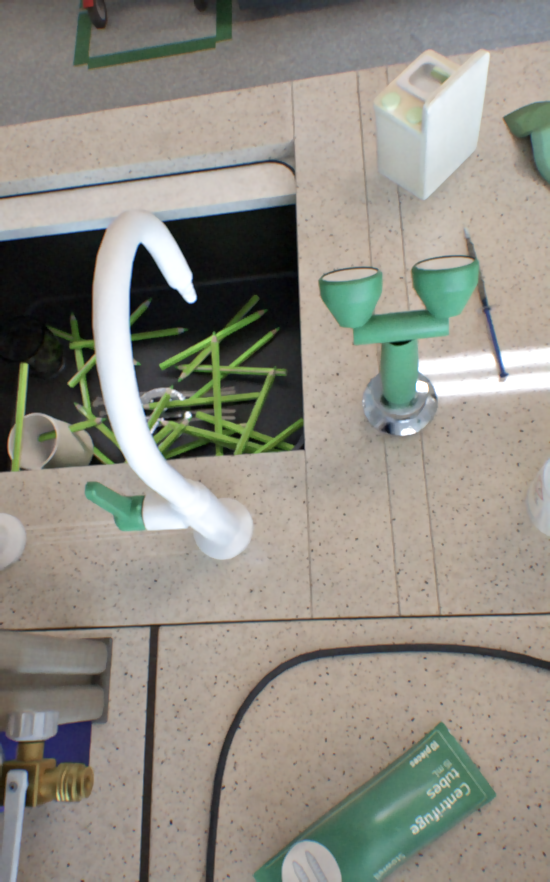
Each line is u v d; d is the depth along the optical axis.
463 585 0.602
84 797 0.430
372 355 0.690
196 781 0.588
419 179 0.713
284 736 0.587
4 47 2.270
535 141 0.700
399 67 0.805
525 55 0.778
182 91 2.065
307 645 0.608
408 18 2.004
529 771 0.547
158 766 0.597
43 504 0.700
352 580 0.619
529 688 0.566
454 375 0.667
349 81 0.811
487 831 0.538
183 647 0.627
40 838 0.595
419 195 0.736
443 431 0.650
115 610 0.650
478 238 0.712
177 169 0.837
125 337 0.410
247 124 0.817
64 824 0.595
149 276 1.035
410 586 0.609
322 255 0.739
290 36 2.062
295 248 0.966
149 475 0.453
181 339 1.021
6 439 1.005
